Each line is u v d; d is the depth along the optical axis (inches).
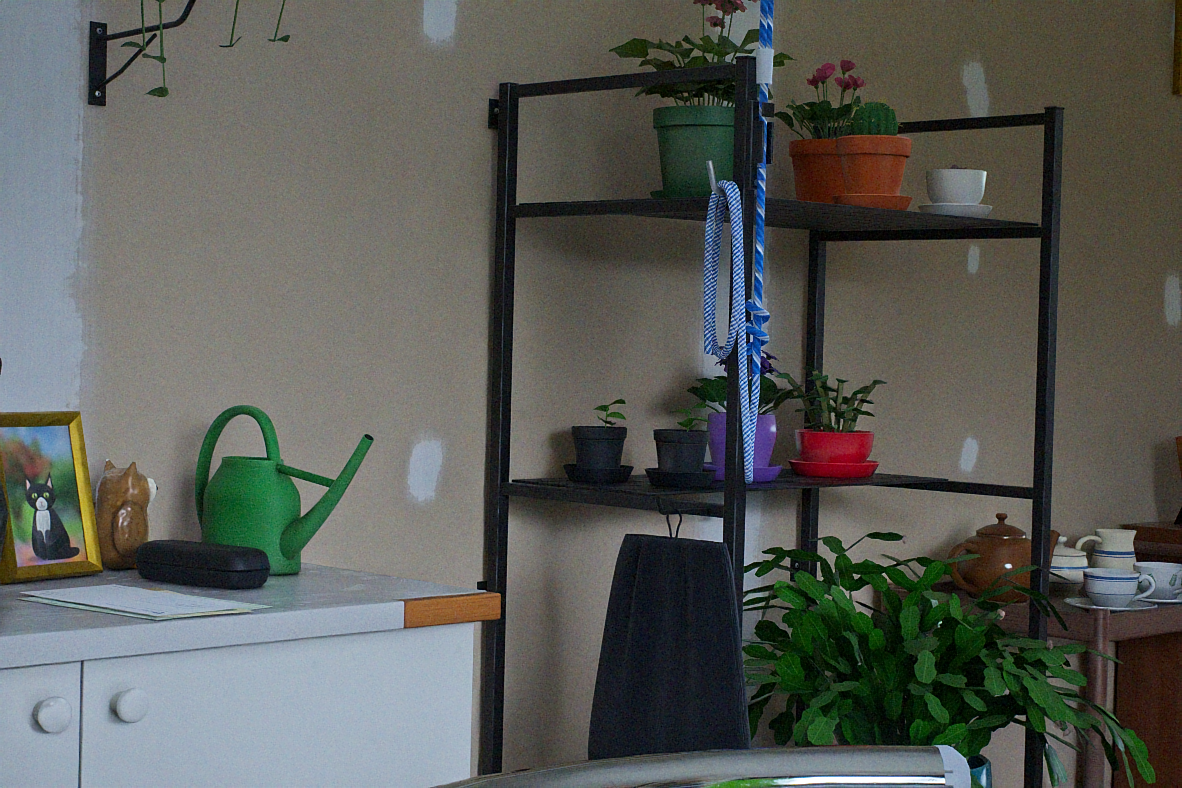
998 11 145.38
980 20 143.98
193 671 80.53
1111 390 156.91
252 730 82.51
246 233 103.18
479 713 114.81
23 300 95.00
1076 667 155.03
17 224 94.66
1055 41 150.24
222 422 97.02
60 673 76.58
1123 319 157.68
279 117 104.28
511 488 112.62
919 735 107.79
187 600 83.76
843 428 123.64
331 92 106.41
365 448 91.26
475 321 113.58
